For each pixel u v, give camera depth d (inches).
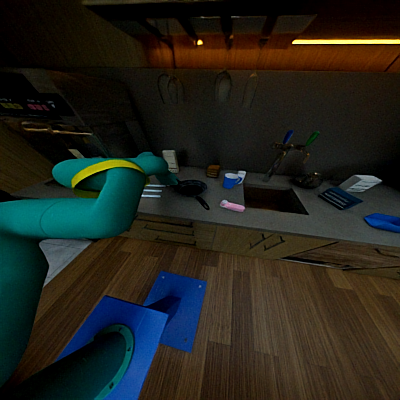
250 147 32.12
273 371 27.49
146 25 15.14
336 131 26.27
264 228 21.35
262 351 29.67
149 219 27.91
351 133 26.16
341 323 34.02
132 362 10.81
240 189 30.93
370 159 30.07
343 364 28.57
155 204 25.34
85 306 35.00
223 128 29.21
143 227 30.31
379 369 28.19
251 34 14.24
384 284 42.04
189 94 24.77
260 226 21.68
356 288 40.81
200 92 24.25
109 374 9.09
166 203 25.71
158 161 15.86
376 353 30.03
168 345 29.65
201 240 36.08
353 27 13.87
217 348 29.80
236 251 40.90
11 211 5.99
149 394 24.84
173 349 29.45
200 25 12.99
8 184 27.10
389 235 21.08
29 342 29.55
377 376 27.43
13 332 4.65
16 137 26.90
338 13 11.93
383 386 26.46
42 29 20.72
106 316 13.04
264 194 36.24
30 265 5.29
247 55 19.74
